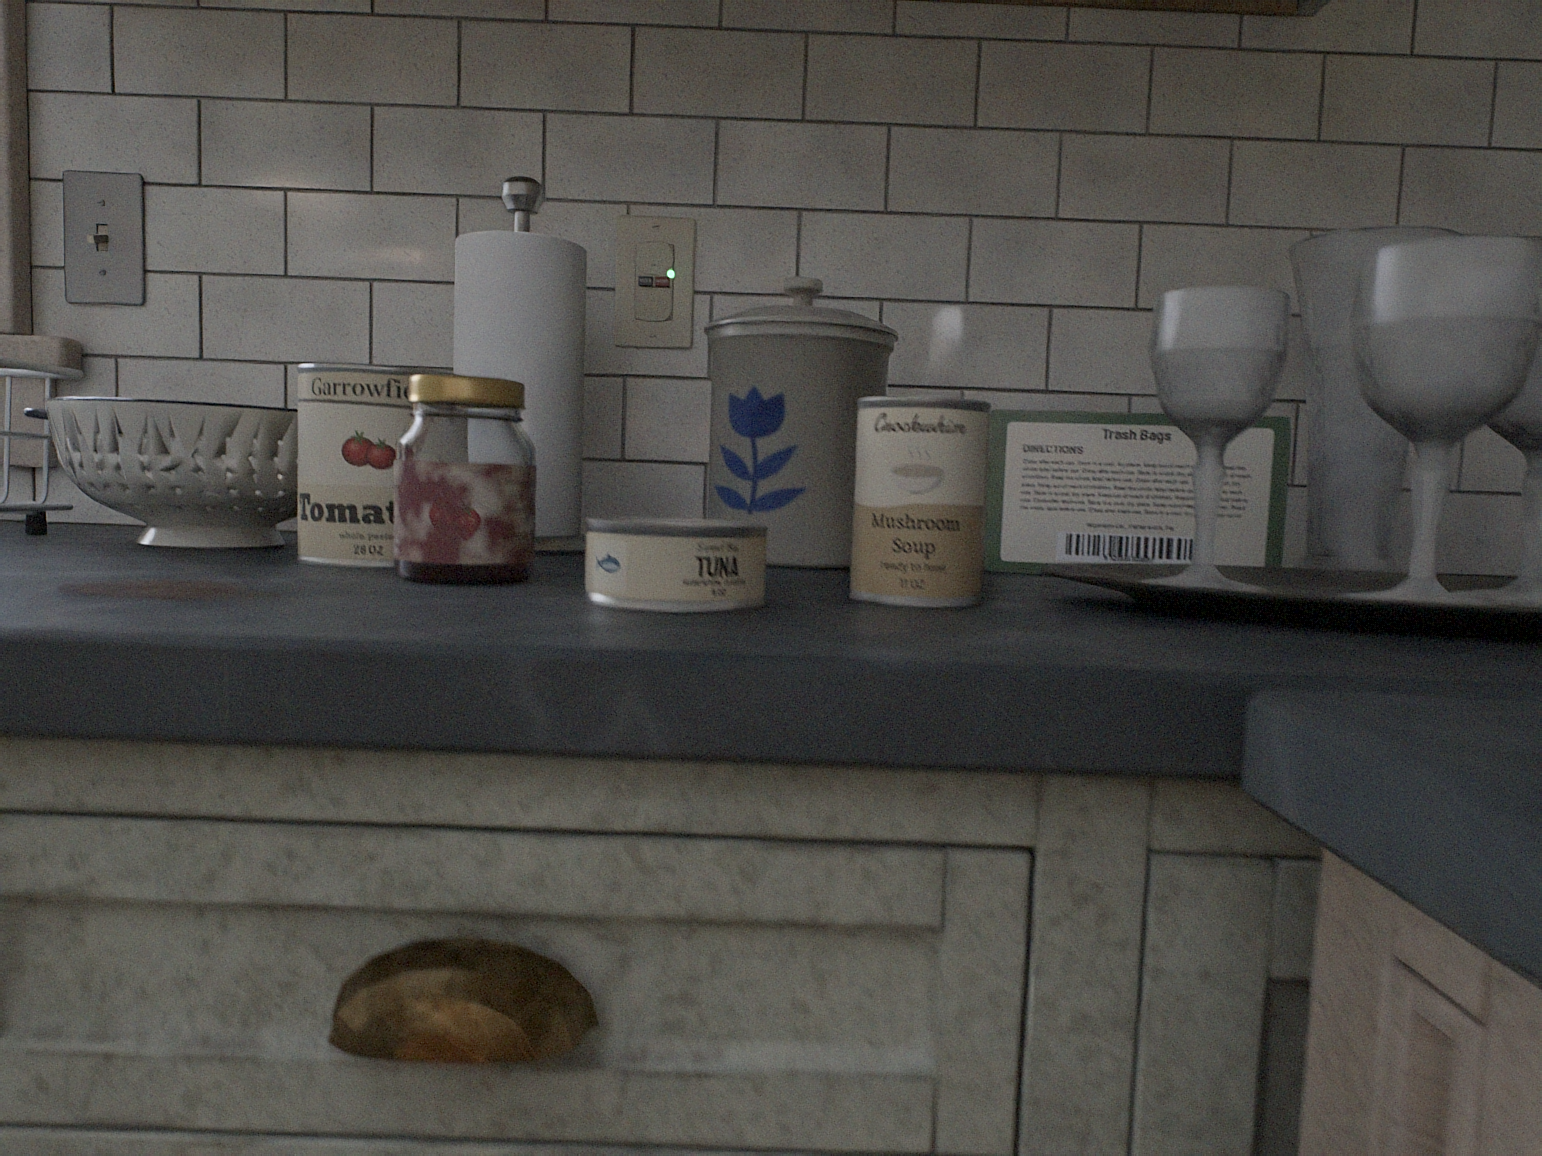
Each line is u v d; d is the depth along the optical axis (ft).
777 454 2.450
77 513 3.197
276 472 2.348
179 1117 1.291
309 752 1.253
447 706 1.166
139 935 1.301
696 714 1.167
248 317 3.152
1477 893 0.716
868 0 3.081
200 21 3.082
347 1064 1.286
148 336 3.154
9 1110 1.289
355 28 3.085
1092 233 3.138
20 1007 1.305
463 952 1.247
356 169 3.118
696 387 3.172
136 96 3.110
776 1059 1.303
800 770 1.256
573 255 2.675
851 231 3.135
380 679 1.163
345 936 1.302
